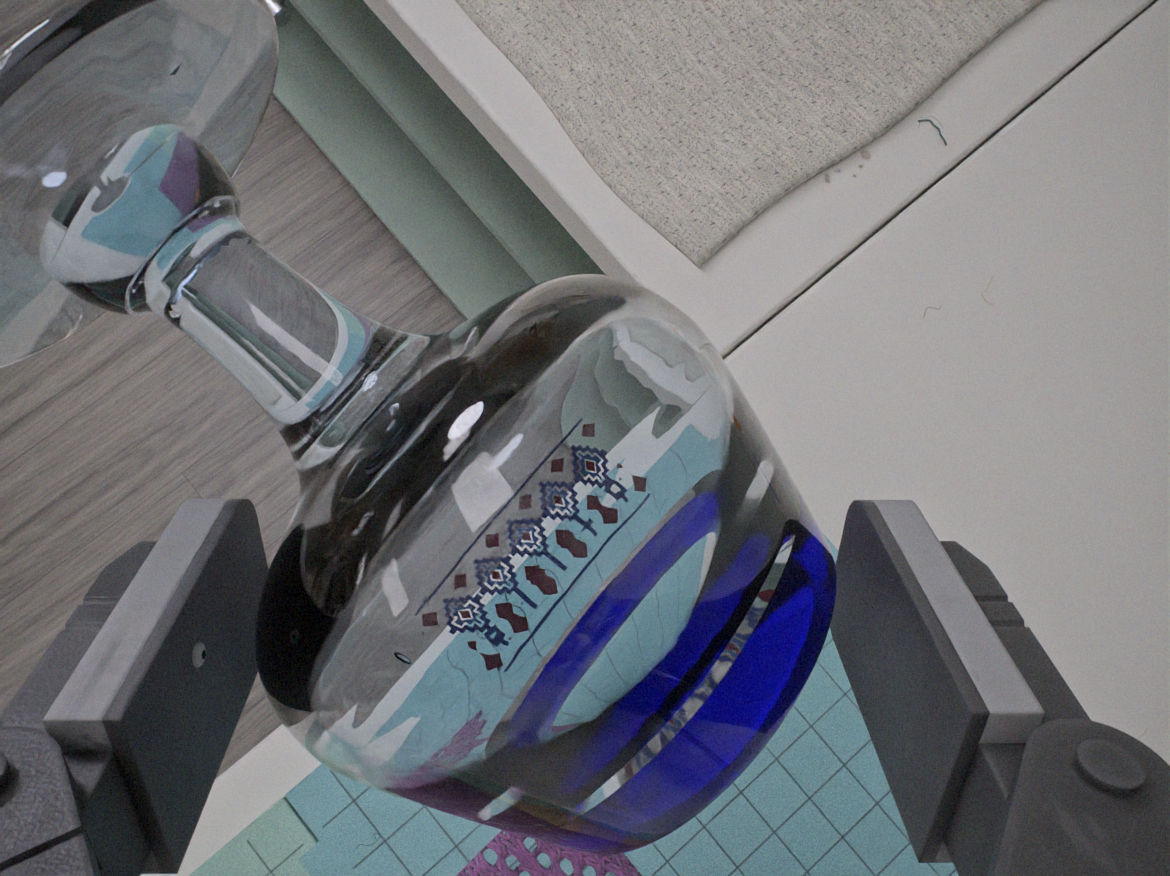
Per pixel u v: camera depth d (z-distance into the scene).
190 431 1.393
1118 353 0.534
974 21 0.567
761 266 0.531
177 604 0.088
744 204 0.533
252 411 1.405
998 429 0.520
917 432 0.517
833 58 0.557
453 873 0.440
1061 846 0.066
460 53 0.547
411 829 0.442
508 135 0.540
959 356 0.528
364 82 0.981
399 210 1.369
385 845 0.440
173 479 1.377
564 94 0.540
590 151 0.534
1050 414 0.524
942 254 0.540
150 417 1.394
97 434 1.384
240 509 0.104
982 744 0.080
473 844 0.443
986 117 0.560
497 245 1.367
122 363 1.408
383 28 0.991
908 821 0.093
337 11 0.992
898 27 0.563
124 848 0.080
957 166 0.556
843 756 0.461
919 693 0.090
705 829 0.450
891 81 0.555
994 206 0.548
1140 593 0.506
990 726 0.079
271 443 1.397
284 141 1.496
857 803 0.457
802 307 0.528
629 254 0.528
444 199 1.377
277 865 0.436
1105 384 0.530
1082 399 0.527
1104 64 0.572
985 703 0.079
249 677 0.107
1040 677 0.088
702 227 0.529
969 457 0.516
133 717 0.078
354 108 1.397
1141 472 0.520
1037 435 0.521
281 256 1.457
